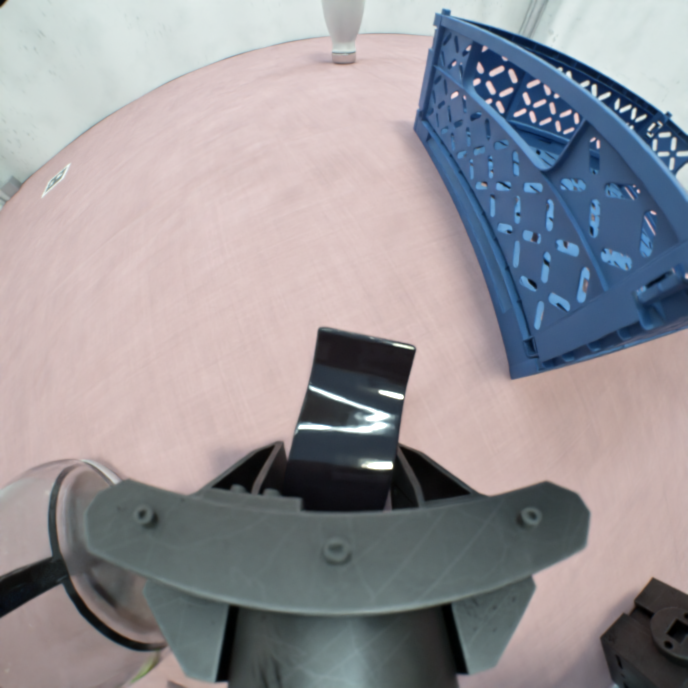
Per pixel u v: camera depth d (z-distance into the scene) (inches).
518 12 13.22
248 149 7.71
